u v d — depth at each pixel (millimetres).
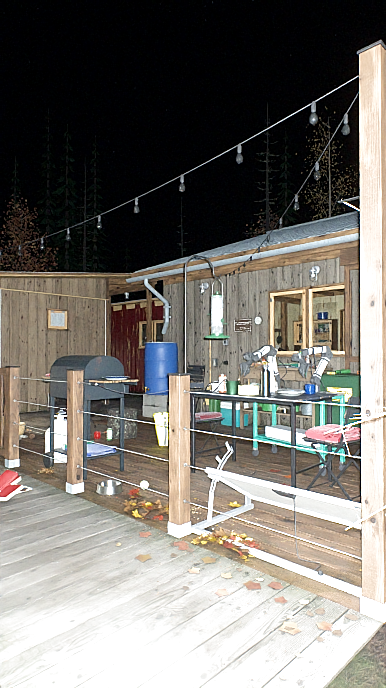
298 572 2158
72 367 3937
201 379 7403
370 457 1811
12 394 4187
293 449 3317
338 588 2015
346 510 2281
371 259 1817
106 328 9498
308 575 2120
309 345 6102
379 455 1786
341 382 5070
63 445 4151
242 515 2932
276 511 3015
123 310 13250
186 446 2626
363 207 1843
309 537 2587
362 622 1759
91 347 9229
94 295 9294
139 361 12699
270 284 6562
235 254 6412
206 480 3756
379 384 1789
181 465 2596
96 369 3869
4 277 7967
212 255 7032
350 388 4996
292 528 2720
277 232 9978
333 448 3981
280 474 3945
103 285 9466
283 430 4361
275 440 4777
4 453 4359
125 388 4088
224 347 7162
